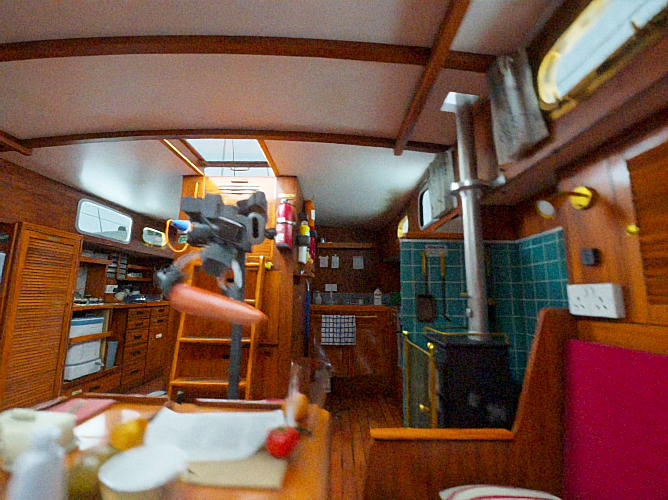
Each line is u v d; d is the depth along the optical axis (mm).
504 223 1345
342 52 998
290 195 2175
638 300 680
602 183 782
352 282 3659
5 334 1735
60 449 317
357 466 1689
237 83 1233
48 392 2020
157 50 1022
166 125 1554
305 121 1488
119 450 393
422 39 953
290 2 867
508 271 1293
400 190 2296
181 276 441
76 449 506
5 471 431
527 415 821
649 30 522
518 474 796
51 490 303
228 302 397
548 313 867
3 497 375
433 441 812
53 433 311
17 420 484
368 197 2547
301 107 1375
